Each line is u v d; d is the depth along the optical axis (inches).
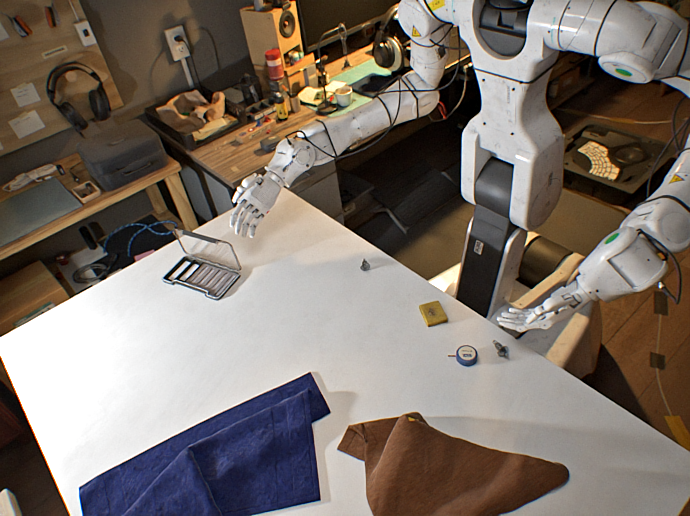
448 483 34.09
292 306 47.78
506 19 39.93
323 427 38.49
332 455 36.82
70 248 83.76
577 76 126.90
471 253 56.03
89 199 66.90
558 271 64.47
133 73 78.07
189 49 78.14
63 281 78.37
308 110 79.24
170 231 83.99
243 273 51.80
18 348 47.80
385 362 42.10
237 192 49.78
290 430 37.91
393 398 39.61
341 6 84.35
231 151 72.78
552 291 63.03
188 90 83.69
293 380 41.63
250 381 42.23
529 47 38.43
